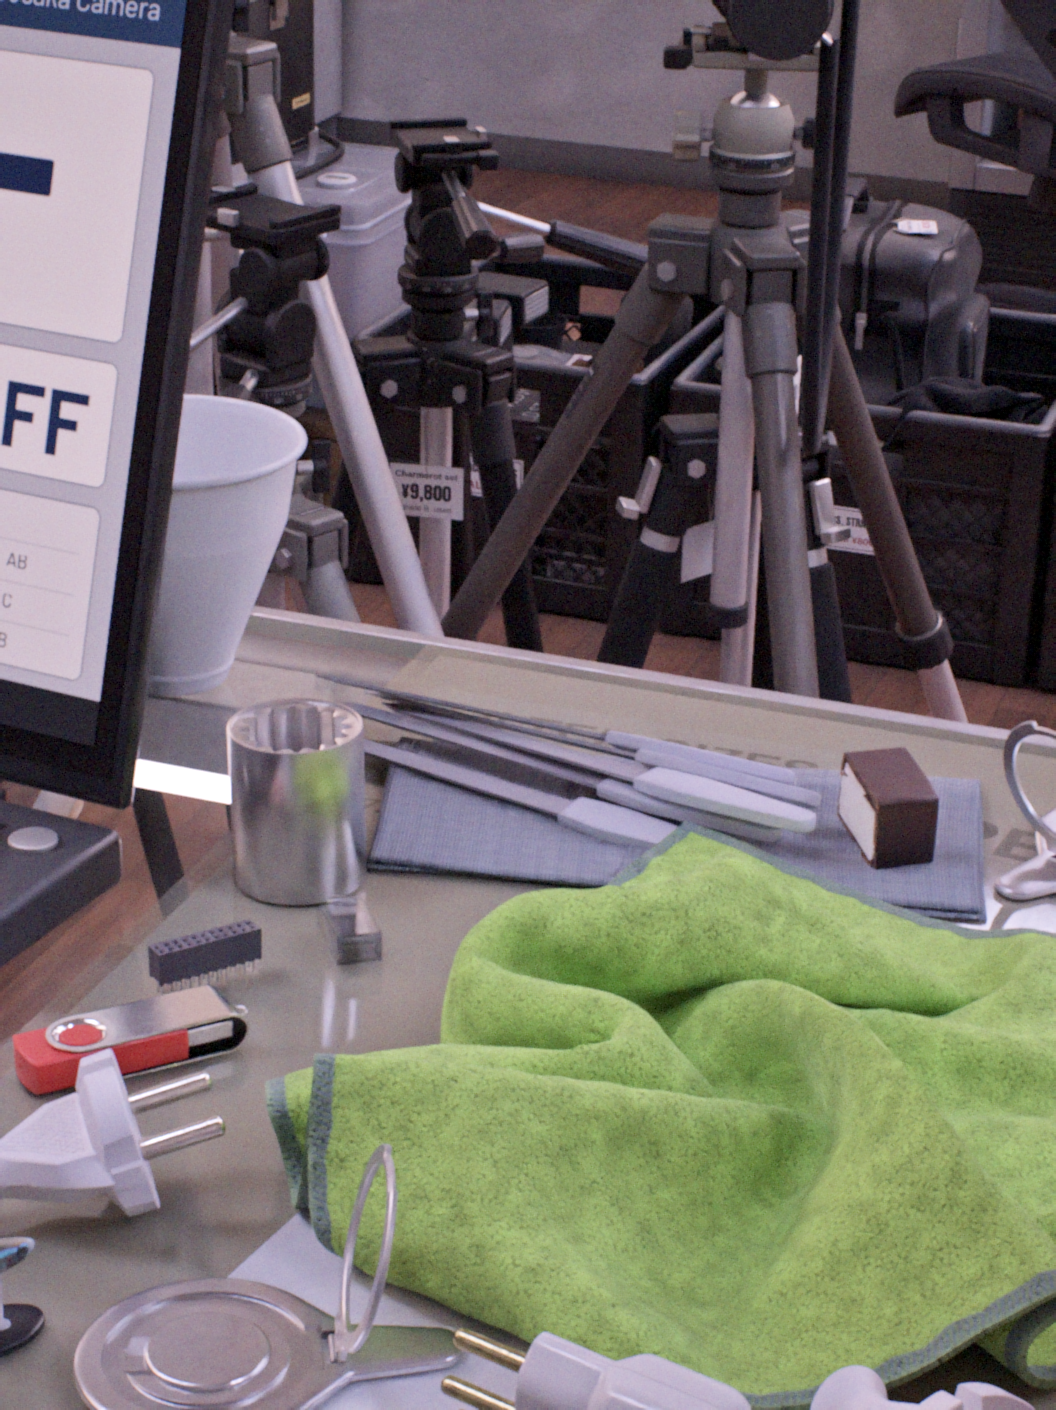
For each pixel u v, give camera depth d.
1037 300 4.240
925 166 5.107
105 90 0.767
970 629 3.266
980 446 3.162
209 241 2.104
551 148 5.332
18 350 0.785
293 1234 0.646
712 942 0.703
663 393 3.356
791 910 0.717
